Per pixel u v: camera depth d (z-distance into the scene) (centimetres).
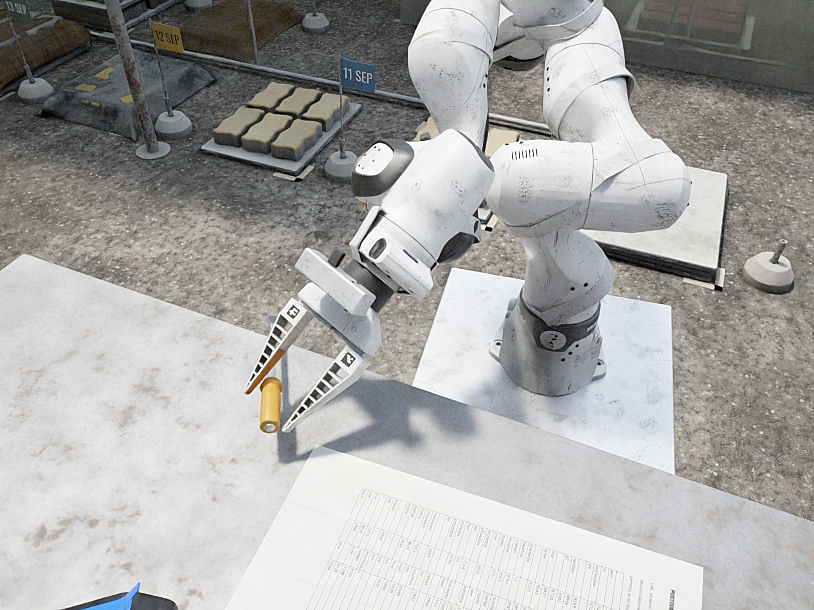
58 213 245.7
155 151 275.7
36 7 394.4
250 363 86.3
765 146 282.0
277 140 268.3
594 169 81.7
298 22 377.7
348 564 67.0
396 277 68.2
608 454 76.5
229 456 76.2
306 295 76.3
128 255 228.3
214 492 72.8
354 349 73.9
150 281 218.6
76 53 344.7
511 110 304.0
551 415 101.8
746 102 310.6
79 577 66.0
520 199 83.5
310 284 76.7
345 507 71.6
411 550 68.1
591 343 101.2
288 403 81.7
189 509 71.3
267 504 71.8
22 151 277.0
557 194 82.3
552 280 91.6
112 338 89.5
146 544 68.5
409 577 66.1
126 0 368.2
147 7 388.0
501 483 73.8
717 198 243.6
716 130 291.6
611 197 81.8
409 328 203.5
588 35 91.4
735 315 208.1
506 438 78.1
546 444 77.5
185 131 285.3
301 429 78.9
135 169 267.3
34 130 289.6
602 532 69.6
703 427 177.3
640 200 81.5
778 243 211.9
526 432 78.7
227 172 265.9
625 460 76.0
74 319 92.0
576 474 74.6
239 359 86.8
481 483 73.8
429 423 79.6
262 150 271.6
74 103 295.2
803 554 67.9
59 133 287.8
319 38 362.3
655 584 65.6
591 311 96.2
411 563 67.1
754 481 165.5
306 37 363.3
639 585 65.6
